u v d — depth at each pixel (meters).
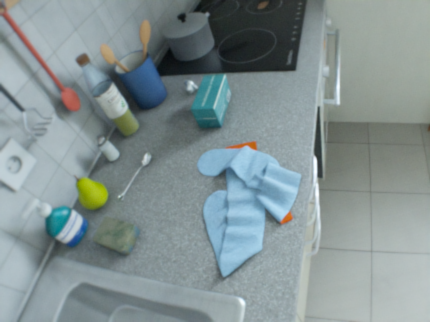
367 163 1.731
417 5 1.267
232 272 0.572
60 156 0.700
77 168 0.757
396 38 1.422
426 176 1.610
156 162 0.782
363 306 1.263
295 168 0.701
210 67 0.998
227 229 0.622
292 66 0.928
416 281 1.285
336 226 1.527
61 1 0.668
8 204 0.559
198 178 0.728
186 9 1.308
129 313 0.702
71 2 0.699
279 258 0.576
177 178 0.738
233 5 1.269
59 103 0.692
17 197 0.580
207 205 0.674
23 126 0.595
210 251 0.606
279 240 0.599
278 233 0.609
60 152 0.700
